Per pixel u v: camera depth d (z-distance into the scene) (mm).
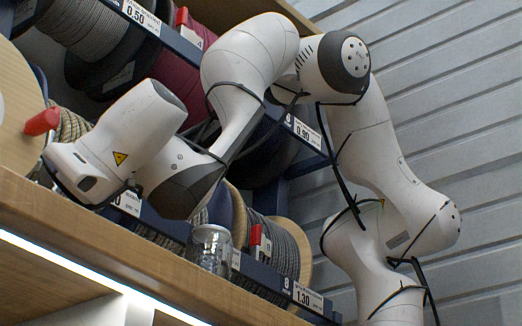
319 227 2057
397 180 1608
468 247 1751
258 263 1694
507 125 1821
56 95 1968
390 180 1605
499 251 1701
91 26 1783
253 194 2142
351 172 1625
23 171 1043
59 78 1989
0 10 1626
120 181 1214
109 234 959
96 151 1196
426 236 1591
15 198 882
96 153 1195
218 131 1977
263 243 1823
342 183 1649
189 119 1927
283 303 1872
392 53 2126
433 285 1766
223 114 1422
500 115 1838
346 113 1604
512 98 1837
